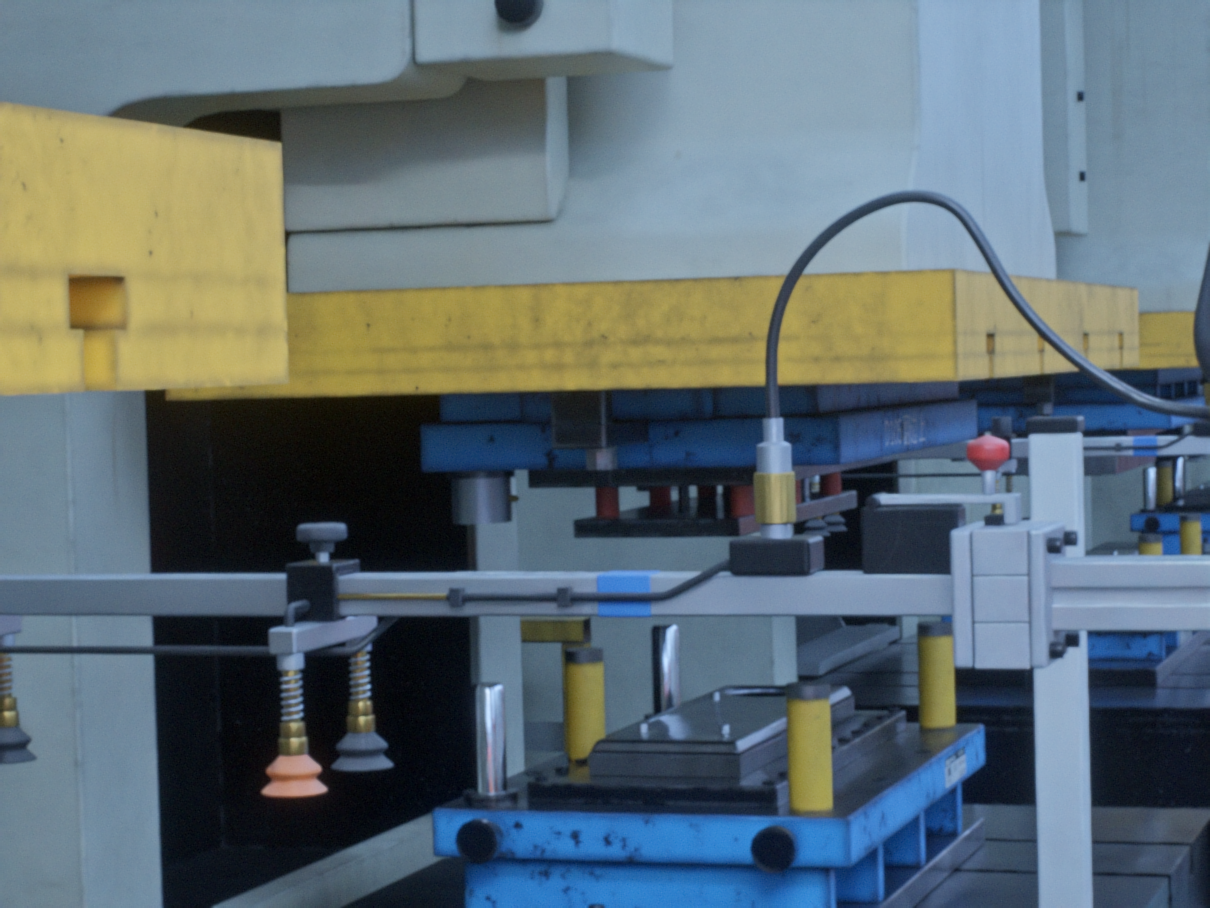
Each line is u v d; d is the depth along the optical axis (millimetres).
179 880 3410
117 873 2624
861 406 2769
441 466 2713
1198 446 4030
